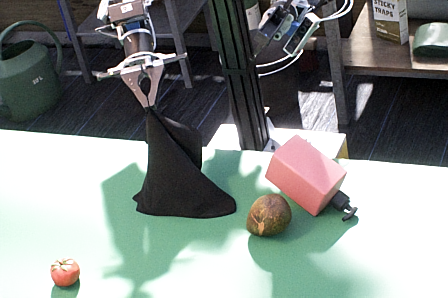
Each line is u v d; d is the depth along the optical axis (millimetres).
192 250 1542
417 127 2980
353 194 1587
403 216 1512
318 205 1525
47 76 3505
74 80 3722
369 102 3161
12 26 3382
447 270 1383
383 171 1626
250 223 1512
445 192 1542
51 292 1516
